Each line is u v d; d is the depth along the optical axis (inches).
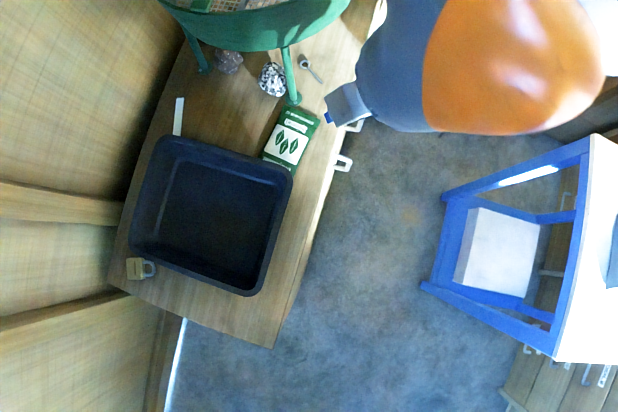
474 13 6.09
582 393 30.64
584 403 29.40
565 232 47.03
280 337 52.97
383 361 52.23
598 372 29.45
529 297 52.17
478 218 43.72
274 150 24.95
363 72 11.00
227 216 24.81
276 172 23.02
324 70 25.58
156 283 24.75
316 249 53.82
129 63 22.48
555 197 53.26
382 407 51.60
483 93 6.95
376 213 53.97
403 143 54.64
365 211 54.04
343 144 54.88
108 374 30.41
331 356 52.53
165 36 25.73
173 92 25.81
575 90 5.68
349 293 53.20
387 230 53.74
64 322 19.91
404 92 9.36
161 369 44.62
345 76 25.50
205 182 25.04
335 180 54.50
